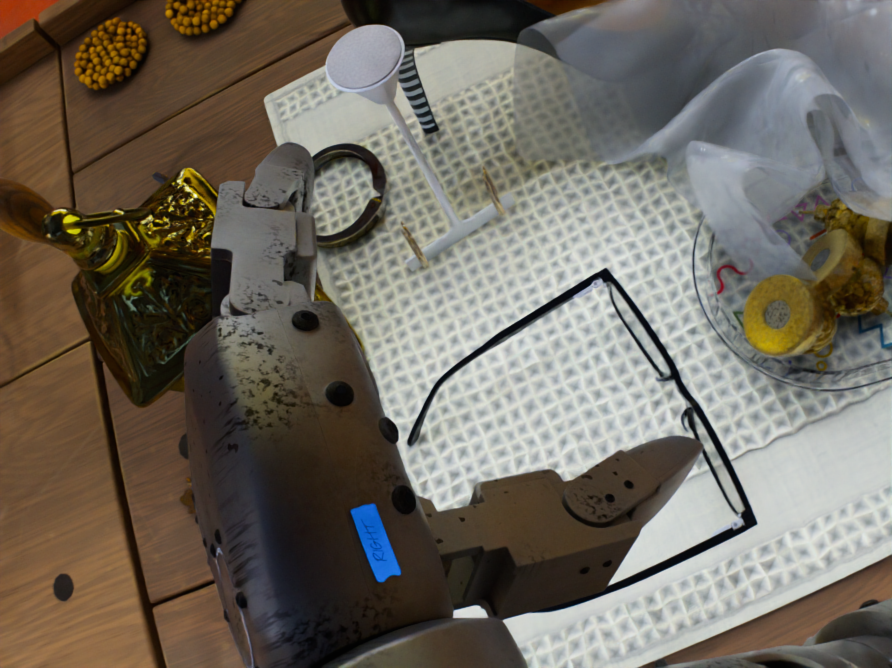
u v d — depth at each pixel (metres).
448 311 0.399
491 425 0.373
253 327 0.149
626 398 0.361
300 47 0.494
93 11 0.550
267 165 0.210
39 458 0.440
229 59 0.507
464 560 0.176
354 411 0.141
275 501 0.126
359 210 0.433
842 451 0.327
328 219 0.437
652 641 0.322
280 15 0.508
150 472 0.417
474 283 0.400
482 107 0.435
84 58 0.531
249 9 0.519
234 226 0.181
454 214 0.383
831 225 0.336
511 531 0.158
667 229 0.383
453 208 0.418
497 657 0.119
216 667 0.370
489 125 0.430
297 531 0.125
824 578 0.312
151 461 0.419
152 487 0.413
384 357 0.400
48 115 0.542
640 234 0.386
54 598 0.407
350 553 0.127
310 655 0.119
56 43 0.571
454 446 0.374
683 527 0.335
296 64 0.488
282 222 0.187
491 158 0.423
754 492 0.331
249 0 0.522
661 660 0.139
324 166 0.450
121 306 0.277
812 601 0.312
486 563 0.157
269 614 0.124
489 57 0.446
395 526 0.133
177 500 0.407
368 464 0.136
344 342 0.153
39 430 0.447
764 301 0.316
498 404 0.376
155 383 0.289
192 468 0.168
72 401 0.447
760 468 0.334
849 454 0.326
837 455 0.327
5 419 0.457
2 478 0.443
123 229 0.272
